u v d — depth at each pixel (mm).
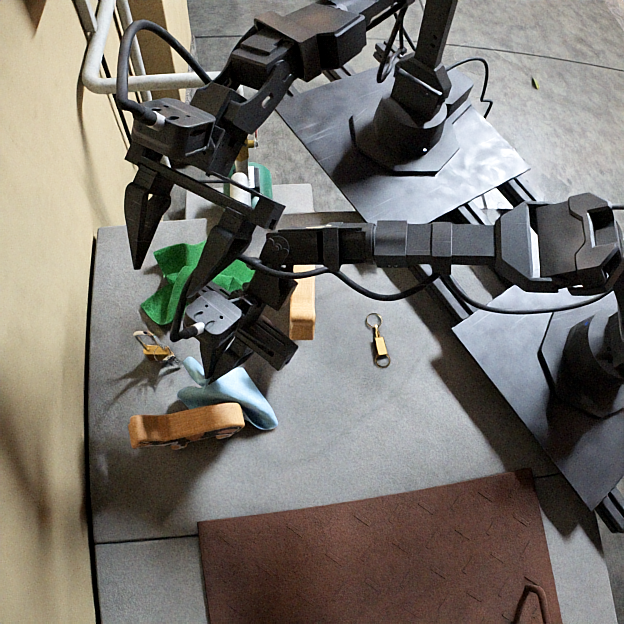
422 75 773
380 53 1036
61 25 611
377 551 695
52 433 562
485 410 819
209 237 396
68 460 600
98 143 807
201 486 676
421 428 783
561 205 516
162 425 606
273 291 540
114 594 592
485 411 818
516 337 828
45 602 464
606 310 791
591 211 492
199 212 1350
